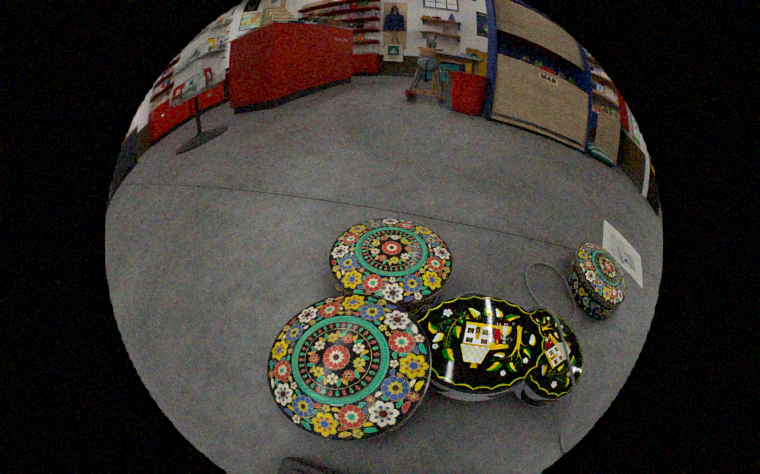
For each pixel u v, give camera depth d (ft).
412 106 5.314
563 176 2.968
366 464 0.716
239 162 2.920
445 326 0.944
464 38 10.722
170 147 4.736
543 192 2.480
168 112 6.386
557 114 4.232
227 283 1.435
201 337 1.104
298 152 3.025
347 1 9.885
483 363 0.795
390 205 2.112
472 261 1.651
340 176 2.490
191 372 0.907
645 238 1.988
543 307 1.138
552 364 0.869
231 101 5.786
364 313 0.985
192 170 2.935
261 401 0.904
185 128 6.771
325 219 1.955
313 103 5.779
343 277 1.245
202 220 1.950
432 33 10.834
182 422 0.570
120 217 2.132
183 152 3.833
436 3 9.120
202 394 0.826
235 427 0.743
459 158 2.957
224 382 0.932
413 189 2.320
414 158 2.868
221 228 1.861
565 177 2.953
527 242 1.810
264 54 4.649
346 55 8.626
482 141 3.604
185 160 3.395
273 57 4.760
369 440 0.820
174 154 3.958
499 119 4.846
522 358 0.771
